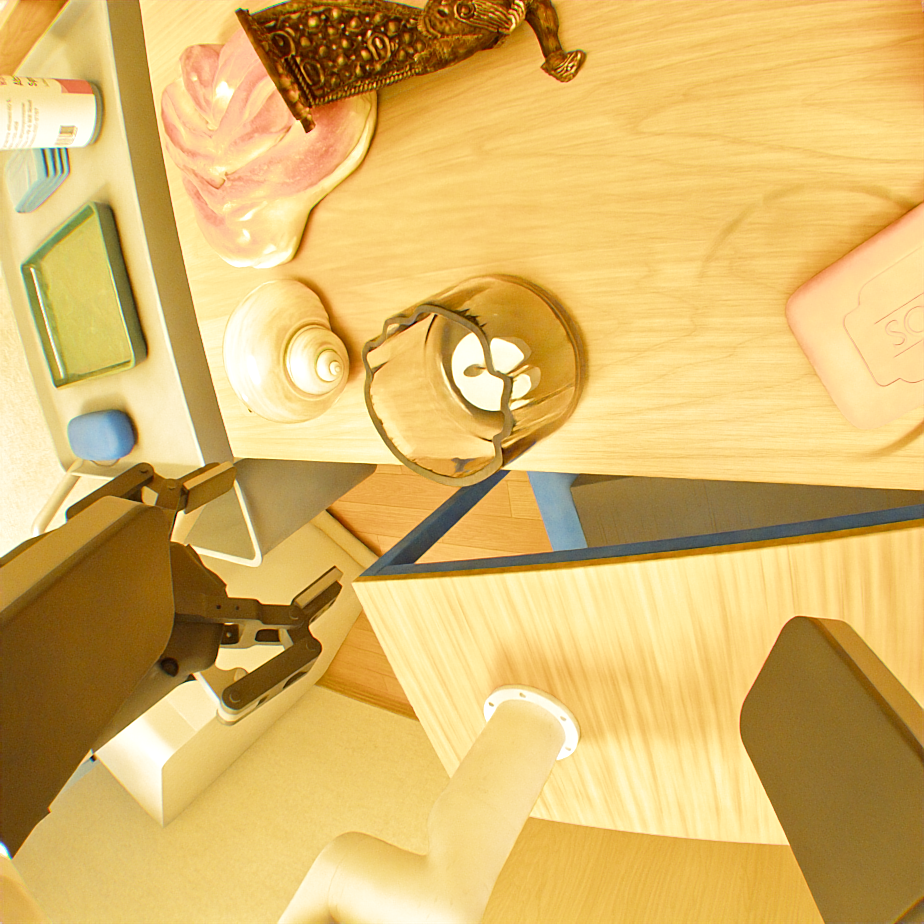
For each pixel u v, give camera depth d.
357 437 0.334
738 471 0.231
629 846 1.212
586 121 0.202
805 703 0.057
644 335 0.229
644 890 1.088
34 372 0.658
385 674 1.912
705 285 0.208
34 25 0.387
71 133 0.403
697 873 1.095
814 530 0.413
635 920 1.022
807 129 0.164
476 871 0.430
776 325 0.200
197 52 0.229
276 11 0.157
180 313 0.462
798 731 0.057
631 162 0.201
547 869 1.196
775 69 0.160
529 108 0.210
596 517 0.965
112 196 0.456
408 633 0.679
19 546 0.051
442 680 0.686
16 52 0.418
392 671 1.883
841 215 0.171
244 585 1.330
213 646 0.235
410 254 0.267
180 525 0.496
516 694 0.615
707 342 0.217
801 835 0.050
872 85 0.145
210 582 0.256
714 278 0.205
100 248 0.489
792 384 0.205
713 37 0.165
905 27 0.130
